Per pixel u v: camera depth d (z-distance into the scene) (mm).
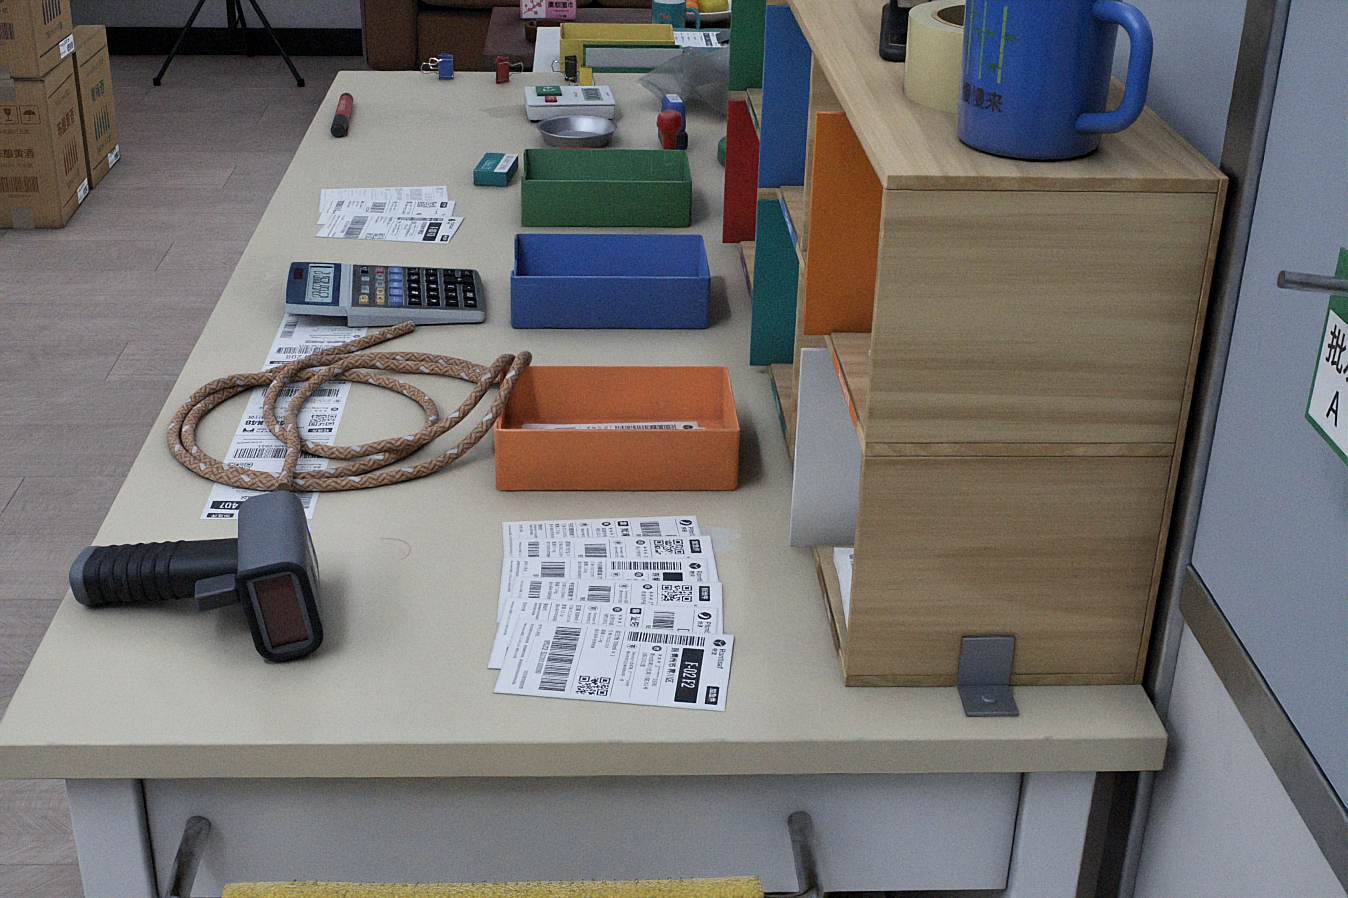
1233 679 874
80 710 952
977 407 912
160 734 934
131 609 1049
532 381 1281
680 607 1060
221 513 1161
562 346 1435
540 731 944
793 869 1021
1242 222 857
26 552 2621
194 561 1025
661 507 1182
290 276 1499
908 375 902
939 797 1001
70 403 3109
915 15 980
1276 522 825
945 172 858
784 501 1193
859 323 1051
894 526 942
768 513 1177
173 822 988
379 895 921
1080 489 936
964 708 969
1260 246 844
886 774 992
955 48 946
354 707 961
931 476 929
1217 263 886
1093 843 1130
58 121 3931
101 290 3619
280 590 982
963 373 903
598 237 1548
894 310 885
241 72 5314
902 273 876
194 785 977
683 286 1455
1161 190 862
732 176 1622
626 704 969
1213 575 908
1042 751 952
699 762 946
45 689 970
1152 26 1004
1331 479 764
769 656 1016
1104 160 883
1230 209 868
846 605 1035
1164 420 920
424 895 922
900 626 971
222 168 4411
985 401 910
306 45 5508
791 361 1385
